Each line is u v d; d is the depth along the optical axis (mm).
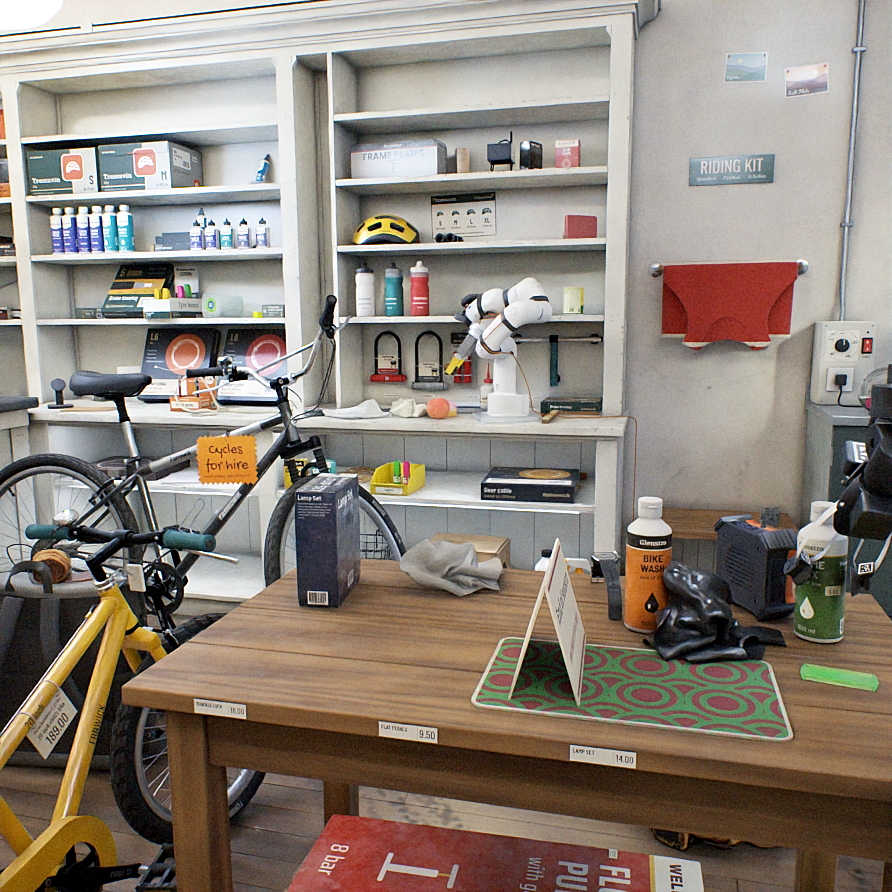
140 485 2758
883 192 2924
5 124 3457
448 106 2987
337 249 3177
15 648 2102
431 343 3417
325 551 1282
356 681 1033
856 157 2928
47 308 3671
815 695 986
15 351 3944
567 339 3211
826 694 989
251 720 984
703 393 3185
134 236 3689
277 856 1802
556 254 3233
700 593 1110
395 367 3430
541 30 2862
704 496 3244
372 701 979
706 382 3176
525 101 2916
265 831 1890
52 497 3346
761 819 884
